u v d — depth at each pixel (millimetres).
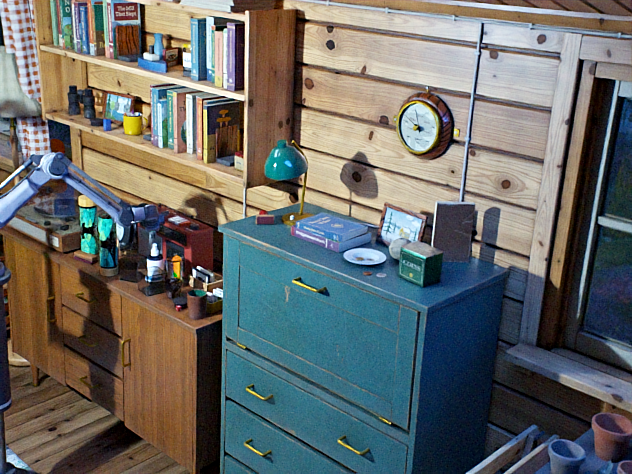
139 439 3533
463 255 2466
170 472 3333
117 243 3406
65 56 3646
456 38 2421
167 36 3336
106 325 3257
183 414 3025
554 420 2478
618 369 2353
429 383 2298
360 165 2777
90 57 3324
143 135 3311
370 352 2361
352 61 2699
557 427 2477
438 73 2487
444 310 2255
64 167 2746
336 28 2717
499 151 2423
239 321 2738
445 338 2298
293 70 2874
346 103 2754
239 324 2742
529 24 2250
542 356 2399
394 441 2373
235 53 2791
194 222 3260
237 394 2831
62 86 3671
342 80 2744
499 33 2326
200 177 3365
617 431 2175
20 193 2732
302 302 2509
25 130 3765
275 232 2643
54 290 3474
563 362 2373
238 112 3071
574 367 2349
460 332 2351
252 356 2733
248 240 2597
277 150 2590
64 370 3565
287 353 2602
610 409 2307
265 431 2769
